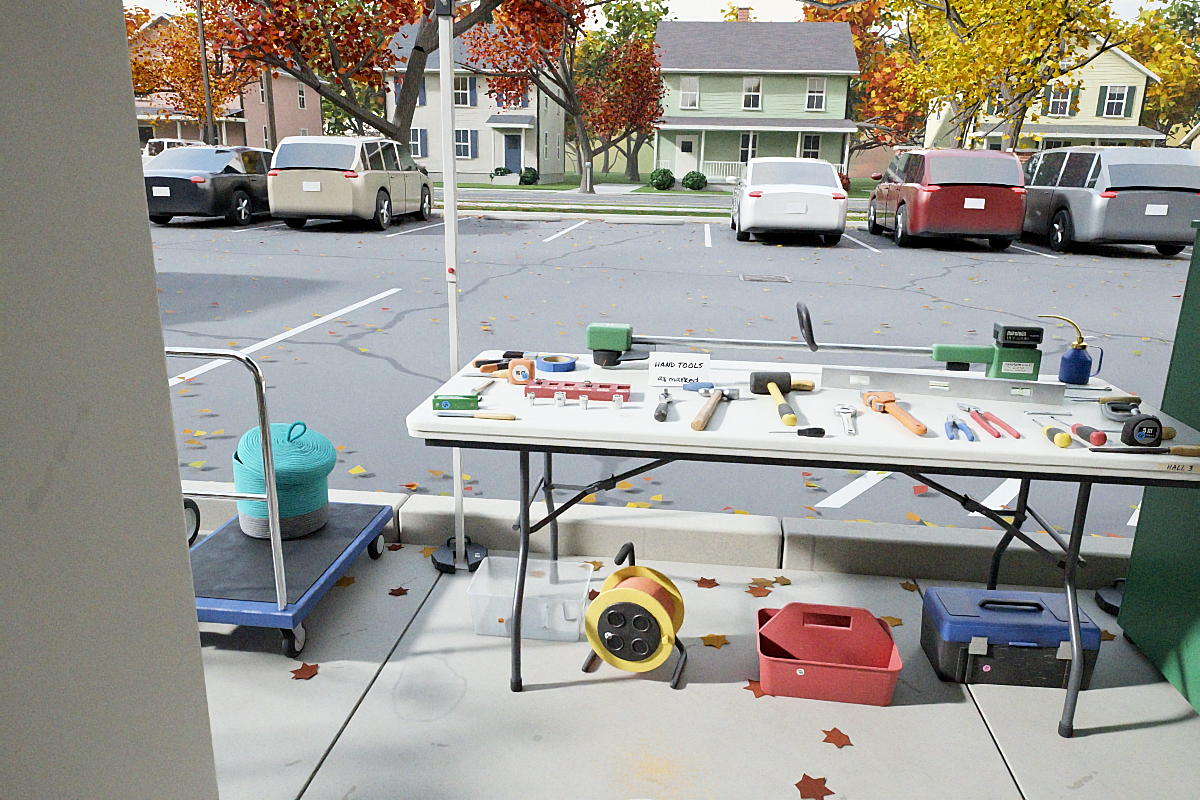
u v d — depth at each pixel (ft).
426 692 7.117
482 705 6.964
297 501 8.530
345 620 8.191
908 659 7.752
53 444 0.798
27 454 0.767
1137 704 7.170
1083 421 6.668
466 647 7.785
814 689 7.091
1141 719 6.975
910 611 8.592
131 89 0.883
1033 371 7.550
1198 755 6.558
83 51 0.812
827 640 7.356
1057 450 5.961
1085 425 6.564
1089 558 9.037
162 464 0.965
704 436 6.123
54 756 0.819
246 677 7.266
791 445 6.067
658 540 9.506
